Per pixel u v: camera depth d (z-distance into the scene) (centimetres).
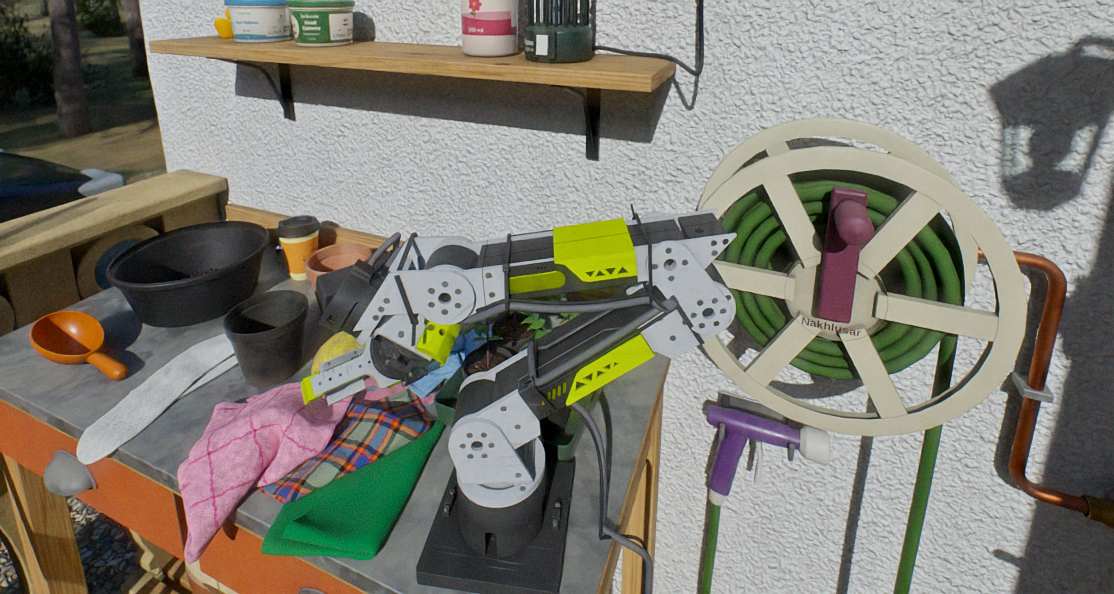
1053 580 74.9
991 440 74.3
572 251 49.2
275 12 95.9
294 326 77.2
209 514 57.0
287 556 58.9
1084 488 71.1
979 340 72.4
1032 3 63.2
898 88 70.2
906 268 56.5
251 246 106.6
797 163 56.3
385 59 78.2
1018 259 65.8
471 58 77.1
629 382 78.9
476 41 77.6
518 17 88.6
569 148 90.0
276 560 60.0
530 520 53.9
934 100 69.0
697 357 88.7
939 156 70.0
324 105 108.9
